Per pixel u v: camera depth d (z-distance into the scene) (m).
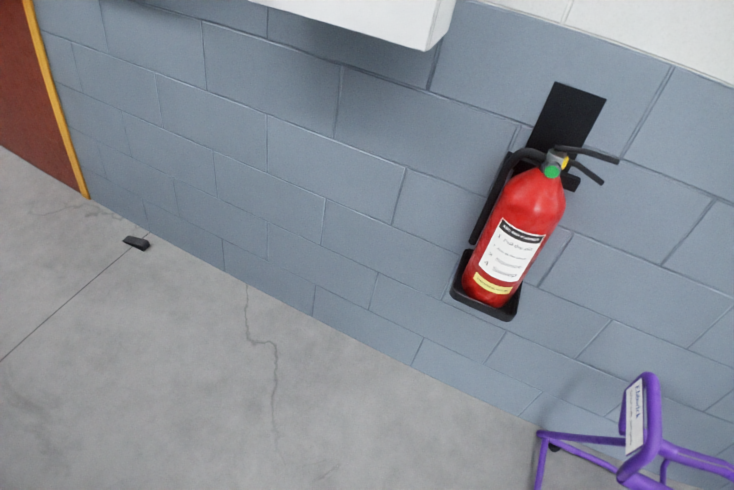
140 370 1.322
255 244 1.474
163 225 1.693
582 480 1.220
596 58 0.707
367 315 1.415
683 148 0.716
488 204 0.855
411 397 1.388
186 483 1.093
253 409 1.287
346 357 1.470
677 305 0.888
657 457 1.192
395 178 1.044
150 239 1.750
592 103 0.747
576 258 0.943
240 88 1.104
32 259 1.573
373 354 1.493
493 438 1.308
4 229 1.659
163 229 1.711
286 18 0.931
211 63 1.100
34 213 1.755
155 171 1.501
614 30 0.670
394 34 0.688
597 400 1.166
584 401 1.192
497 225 0.832
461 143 0.913
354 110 0.987
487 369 1.300
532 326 1.117
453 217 1.033
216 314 1.528
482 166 0.922
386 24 0.685
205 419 1.240
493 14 0.744
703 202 0.747
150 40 1.152
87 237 1.704
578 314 1.027
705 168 0.715
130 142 1.472
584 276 0.959
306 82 1.003
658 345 0.968
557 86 0.759
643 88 0.696
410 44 0.686
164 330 1.446
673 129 0.708
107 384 1.266
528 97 0.797
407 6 0.654
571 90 0.751
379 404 1.356
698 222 0.772
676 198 0.769
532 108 0.806
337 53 0.924
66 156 1.743
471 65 0.812
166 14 1.075
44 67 1.450
